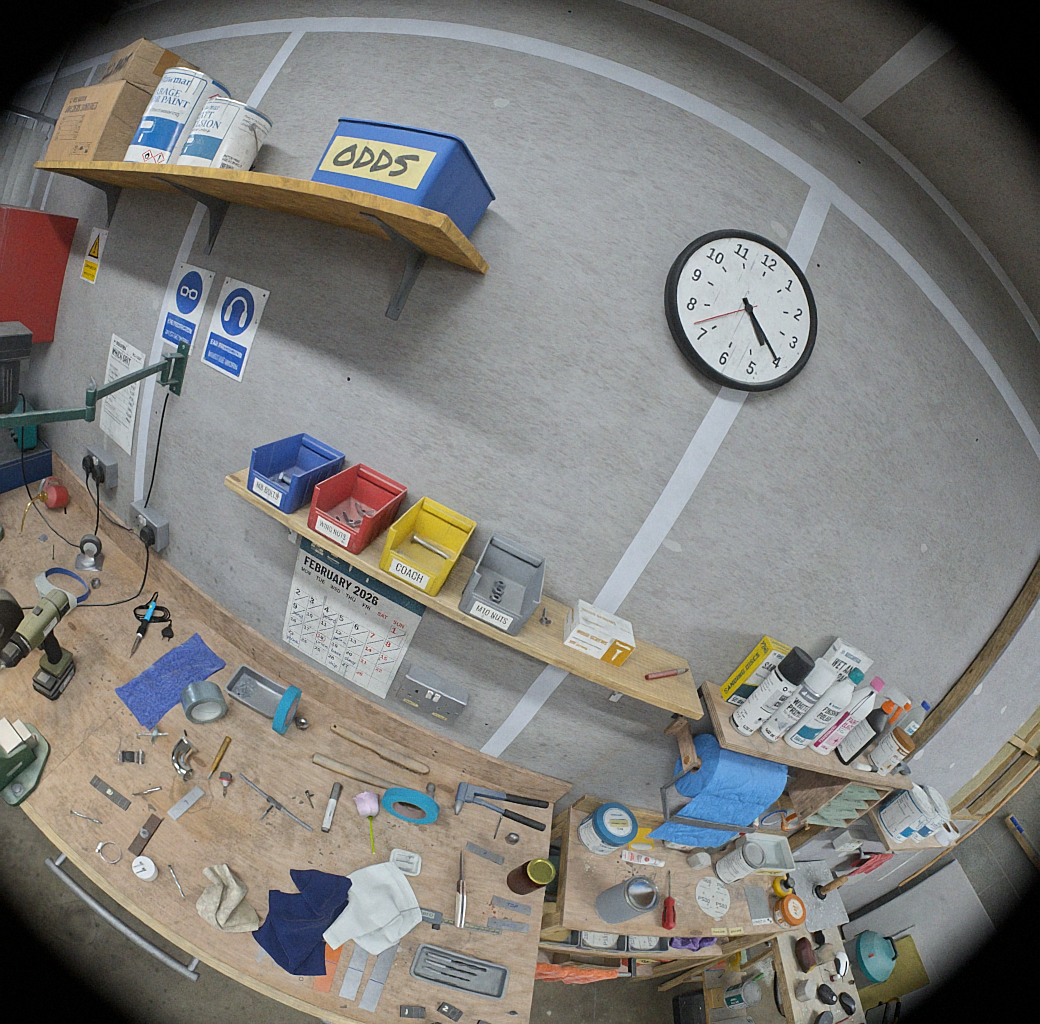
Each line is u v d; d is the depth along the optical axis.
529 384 0.675
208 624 0.946
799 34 0.289
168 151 0.430
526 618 0.612
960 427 0.550
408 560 0.608
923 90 0.227
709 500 0.693
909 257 0.470
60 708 0.472
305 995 0.309
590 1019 0.767
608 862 0.833
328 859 0.593
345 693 0.929
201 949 0.292
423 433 0.722
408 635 0.856
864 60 0.257
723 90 0.437
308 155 0.567
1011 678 0.621
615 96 0.479
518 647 0.632
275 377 0.723
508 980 0.465
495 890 0.674
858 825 0.878
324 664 0.928
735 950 0.746
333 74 0.495
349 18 0.433
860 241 0.490
